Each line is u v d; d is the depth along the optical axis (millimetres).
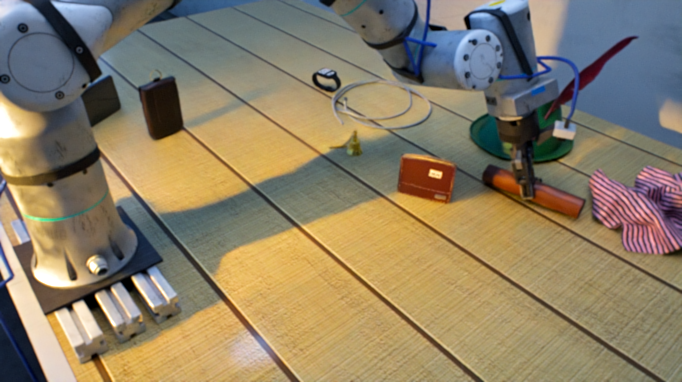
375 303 832
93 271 772
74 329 736
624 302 839
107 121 1305
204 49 1701
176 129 1253
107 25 597
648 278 883
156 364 738
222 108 1368
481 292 853
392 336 780
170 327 790
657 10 1337
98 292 792
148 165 1147
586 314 818
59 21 552
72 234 755
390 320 805
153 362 740
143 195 1058
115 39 625
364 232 972
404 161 1023
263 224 988
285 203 1041
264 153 1191
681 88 1360
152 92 1167
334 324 797
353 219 1002
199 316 808
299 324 797
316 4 2413
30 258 842
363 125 1301
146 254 851
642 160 1181
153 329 787
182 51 1685
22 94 561
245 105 1383
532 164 1049
